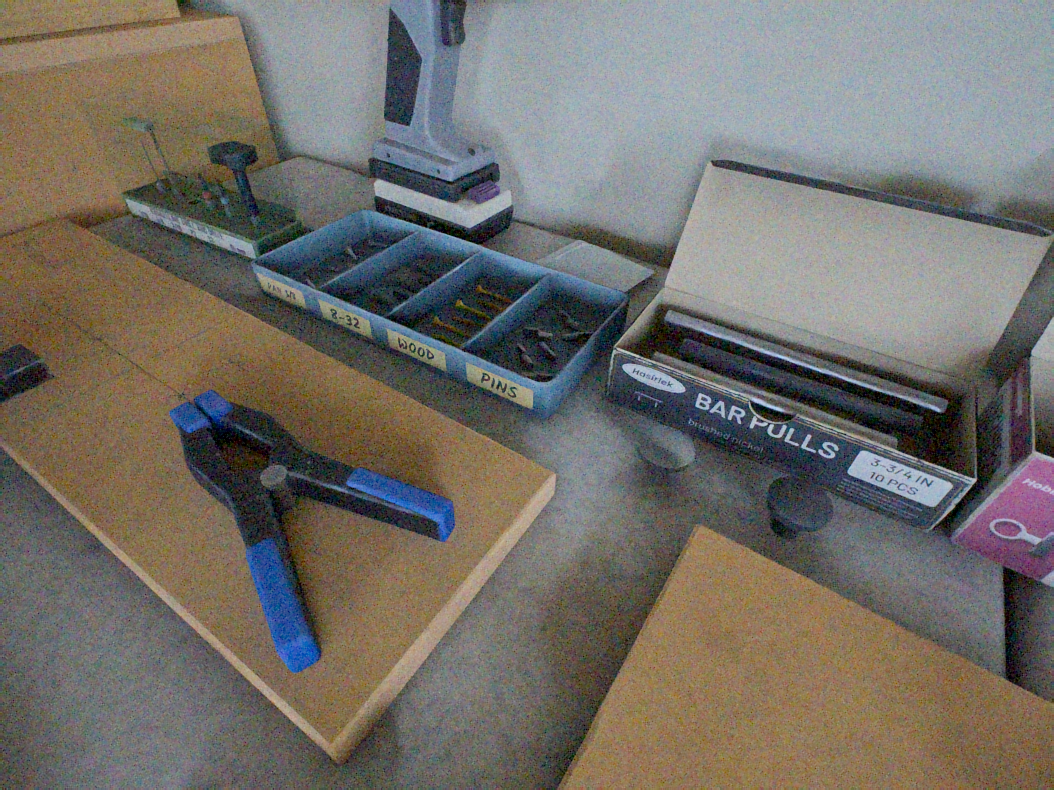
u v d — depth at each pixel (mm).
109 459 279
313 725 192
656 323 396
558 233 562
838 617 227
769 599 232
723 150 431
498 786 196
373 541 248
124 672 221
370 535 250
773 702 202
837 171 397
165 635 232
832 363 328
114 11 525
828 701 203
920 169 370
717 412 308
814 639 220
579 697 219
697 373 318
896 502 280
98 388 319
